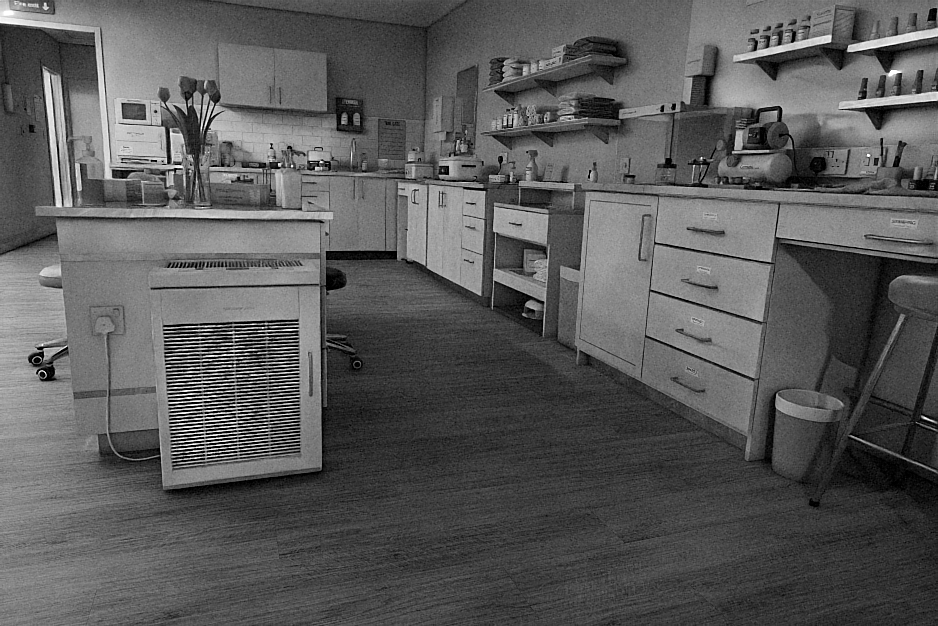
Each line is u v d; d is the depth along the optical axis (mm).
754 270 2069
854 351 2222
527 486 1917
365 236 6619
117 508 1706
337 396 2618
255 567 1477
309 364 1809
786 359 2115
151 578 1423
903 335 2126
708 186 2310
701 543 1649
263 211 1970
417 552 1561
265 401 1864
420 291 5033
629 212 2702
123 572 1440
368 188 6527
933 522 1800
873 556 1620
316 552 1544
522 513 1761
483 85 5530
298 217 2011
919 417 1907
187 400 1792
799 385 2162
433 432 2291
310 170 6561
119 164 5687
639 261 2649
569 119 3787
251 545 1562
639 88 3460
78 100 8965
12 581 1395
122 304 1922
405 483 1906
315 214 2027
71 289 1866
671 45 3200
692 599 1424
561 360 3267
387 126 7042
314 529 1643
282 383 1826
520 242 4406
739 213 2121
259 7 6367
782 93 2549
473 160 5142
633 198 2671
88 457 1992
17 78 6893
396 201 6657
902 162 2057
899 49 2082
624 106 3596
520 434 2304
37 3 5727
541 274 3927
